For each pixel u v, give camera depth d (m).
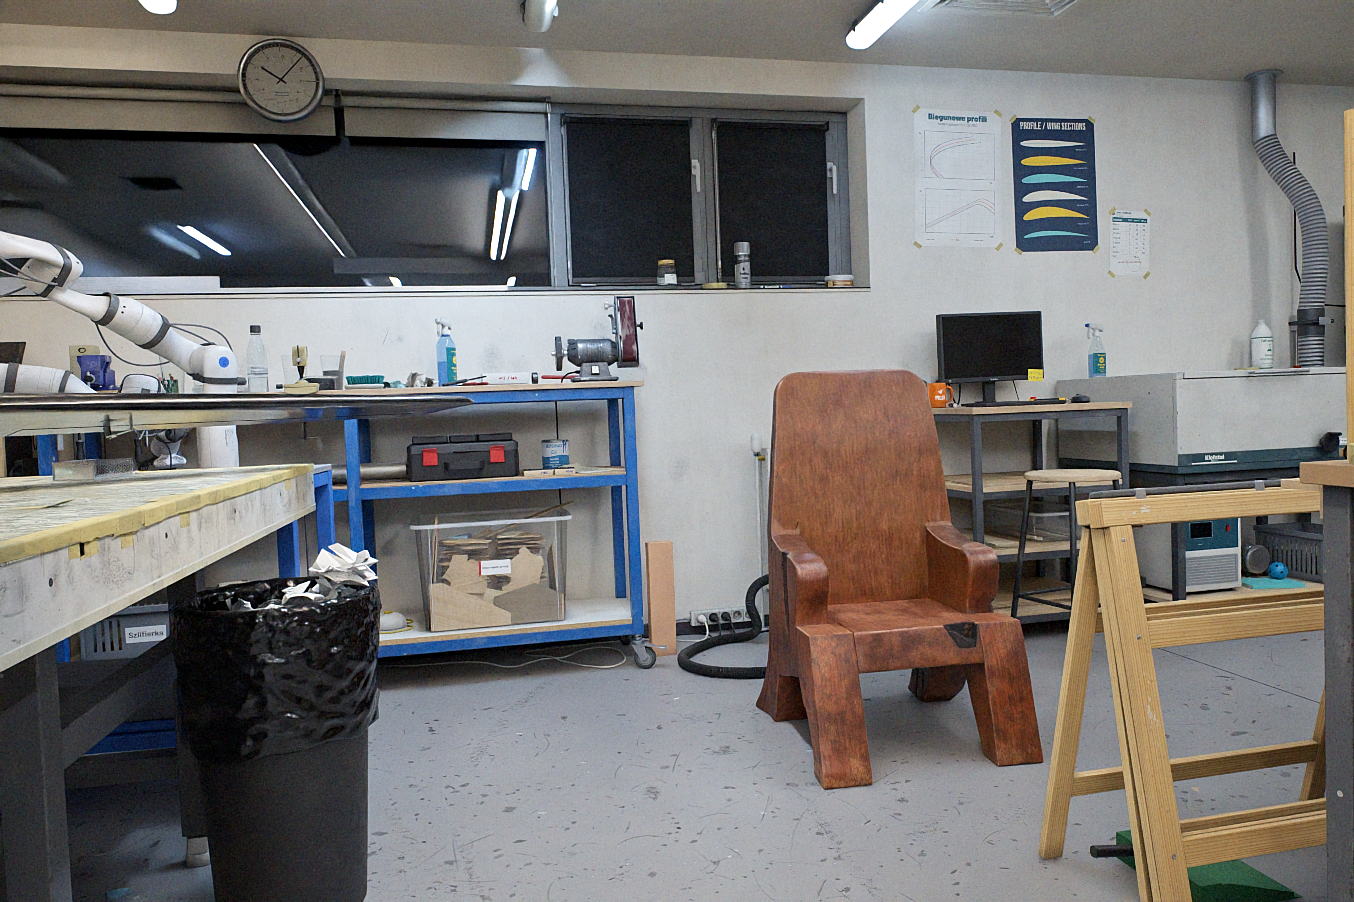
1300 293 4.304
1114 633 1.665
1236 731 2.593
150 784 2.508
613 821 2.177
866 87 4.053
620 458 3.773
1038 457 4.232
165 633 3.126
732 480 3.973
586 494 3.837
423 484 3.239
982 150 4.183
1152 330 4.407
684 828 2.127
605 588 3.866
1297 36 3.920
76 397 0.767
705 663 3.479
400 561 3.682
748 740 2.667
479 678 3.395
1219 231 4.472
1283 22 3.762
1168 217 4.408
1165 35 3.853
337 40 3.572
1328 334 4.631
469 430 3.725
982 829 2.067
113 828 2.241
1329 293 4.625
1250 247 4.514
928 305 4.149
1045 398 4.027
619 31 3.601
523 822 2.189
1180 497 1.704
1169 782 1.600
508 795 2.347
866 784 2.320
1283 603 1.769
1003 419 3.554
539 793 2.352
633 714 2.931
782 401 2.874
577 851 2.035
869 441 2.890
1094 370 4.169
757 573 4.010
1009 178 4.218
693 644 3.614
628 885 1.882
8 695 1.319
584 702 3.070
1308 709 2.747
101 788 2.493
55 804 1.358
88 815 2.322
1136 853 1.642
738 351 3.961
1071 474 3.283
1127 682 1.641
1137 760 1.621
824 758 2.326
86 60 3.385
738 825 2.132
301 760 1.715
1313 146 4.577
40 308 3.377
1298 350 4.325
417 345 3.671
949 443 4.192
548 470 3.356
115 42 3.404
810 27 3.632
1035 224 4.253
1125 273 4.364
